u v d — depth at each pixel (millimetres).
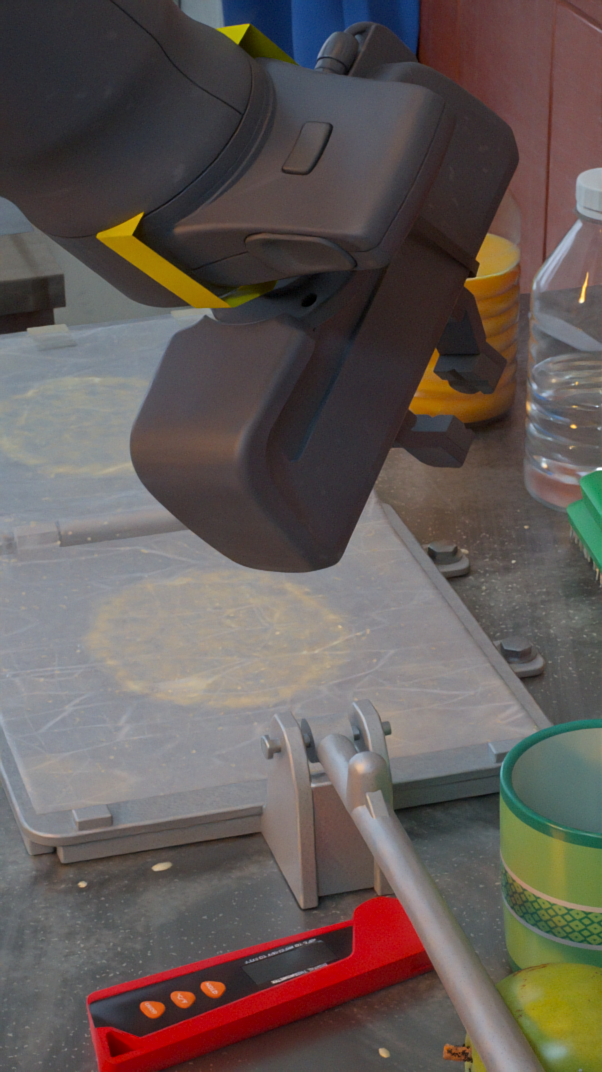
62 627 1307
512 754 1057
